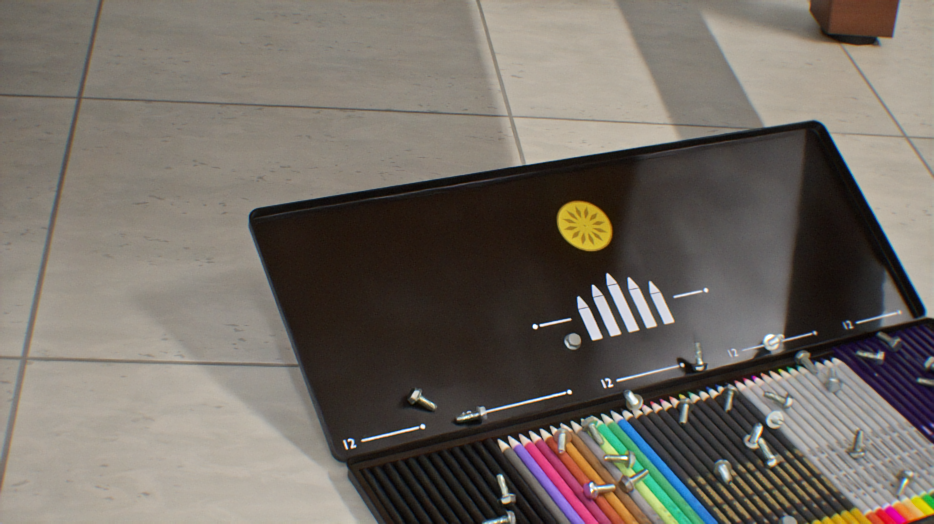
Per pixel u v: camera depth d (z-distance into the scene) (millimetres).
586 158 1230
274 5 1642
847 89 1626
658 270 1204
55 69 1467
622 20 1710
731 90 1590
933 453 1104
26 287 1164
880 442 1106
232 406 1073
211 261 1221
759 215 1267
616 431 1085
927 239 1377
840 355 1194
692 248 1226
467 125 1460
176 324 1146
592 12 1719
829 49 1710
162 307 1162
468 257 1155
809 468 1074
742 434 1097
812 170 1312
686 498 1034
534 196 1205
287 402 1084
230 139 1389
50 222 1243
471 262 1154
